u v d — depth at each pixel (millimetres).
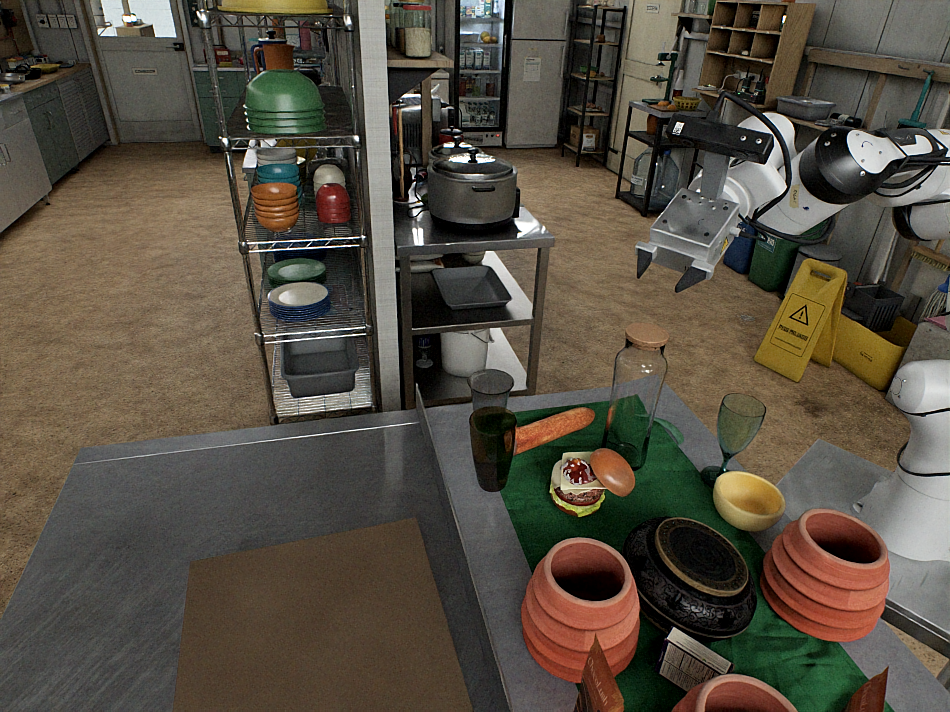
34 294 3792
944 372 1022
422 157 3232
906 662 880
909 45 3423
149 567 981
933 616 1061
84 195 5521
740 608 840
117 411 2800
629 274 4356
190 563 986
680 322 3740
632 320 3743
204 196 5607
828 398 3075
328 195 2294
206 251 4477
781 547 937
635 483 1183
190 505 1099
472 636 894
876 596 867
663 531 904
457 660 858
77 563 983
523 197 5894
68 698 799
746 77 4335
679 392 3079
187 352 3261
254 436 1269
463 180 2279
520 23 6919
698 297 4059
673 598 829
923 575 1136
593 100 7148
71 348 3259
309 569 983
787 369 3224
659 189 6074
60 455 2533
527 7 6853
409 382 2599
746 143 718
